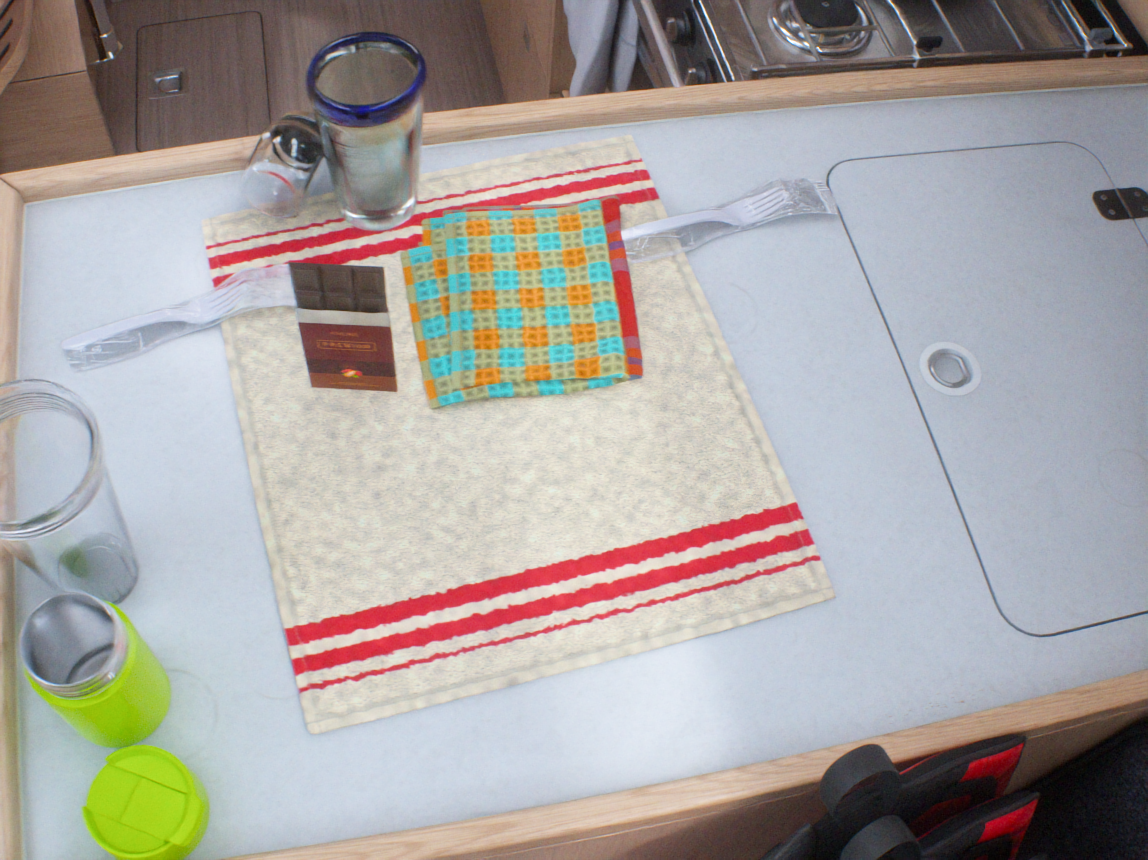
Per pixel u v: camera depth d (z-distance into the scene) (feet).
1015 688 2.737
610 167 3.454
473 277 3.173
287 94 7.592
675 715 2.667
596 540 2.859
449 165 3.441
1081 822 3.082
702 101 3.549
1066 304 3.328
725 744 2.639
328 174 3.401
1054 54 3.863
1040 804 3.302
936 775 2.465
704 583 2.820
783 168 3.514
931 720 2.689
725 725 2.661
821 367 3.163
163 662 2.653
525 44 6.468
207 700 2.616
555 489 2.921
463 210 3.330
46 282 3.161
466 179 3.401
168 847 2.334
